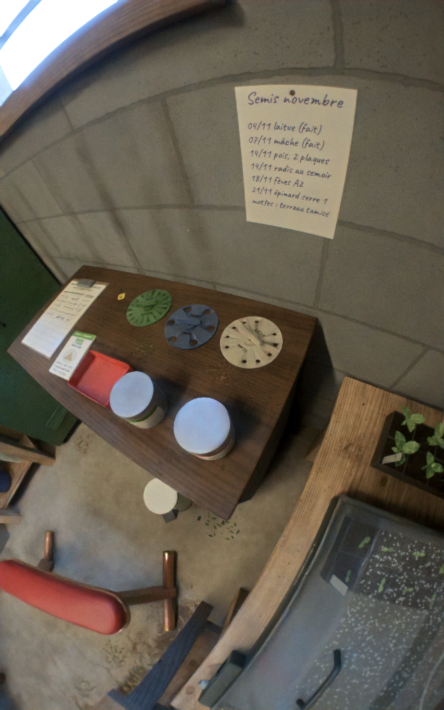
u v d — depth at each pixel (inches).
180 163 13.24
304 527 17.20
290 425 46.70
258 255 17.23
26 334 26.77
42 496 52.79
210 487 14.19
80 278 30.45
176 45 6.54
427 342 14.75
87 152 14.80
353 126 7.37
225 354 18.94
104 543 44.85
